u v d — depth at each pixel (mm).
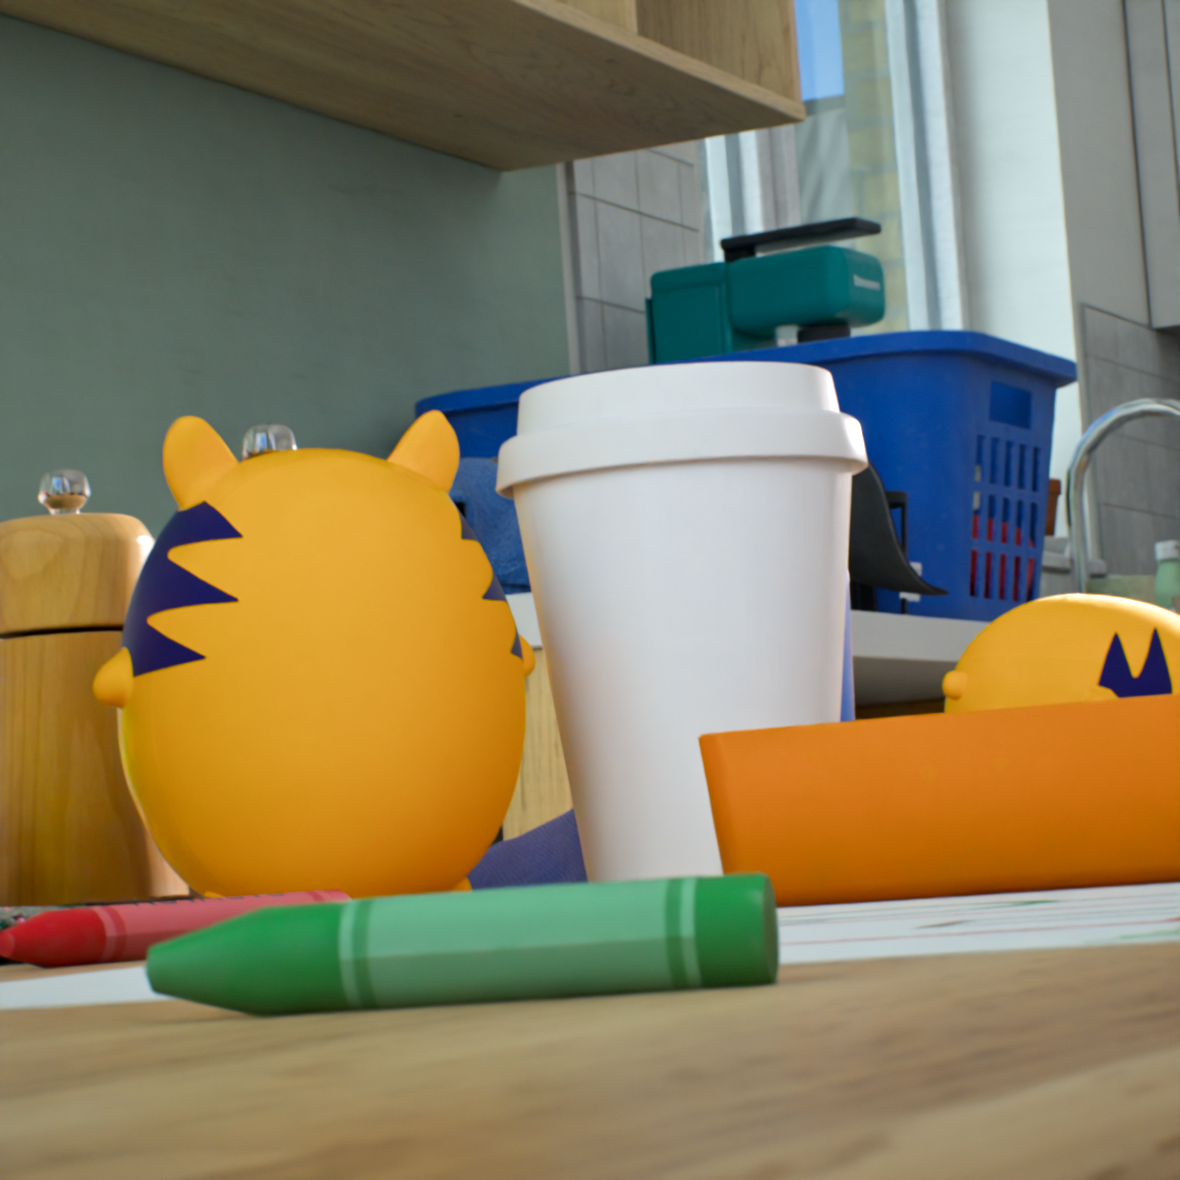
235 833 768
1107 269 4810
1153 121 4970
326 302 2857
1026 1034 205
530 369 3181
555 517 833
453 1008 303
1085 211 4745
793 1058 197
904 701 3014
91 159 2566
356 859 769
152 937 613
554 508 833
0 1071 247
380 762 763
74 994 415
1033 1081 166
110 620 946
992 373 2773
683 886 306
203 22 2541
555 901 308
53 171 2520
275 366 2774
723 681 821
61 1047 279
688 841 822
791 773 669
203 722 765
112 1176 148
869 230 3253
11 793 941
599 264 3315
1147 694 1206
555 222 3258
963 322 4678
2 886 940
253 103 2783
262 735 760
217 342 2699
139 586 791
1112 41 4937
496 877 1248
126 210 2602
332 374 2855
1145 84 4977
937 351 2685
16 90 2488
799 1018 243
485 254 3123
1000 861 654
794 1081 178
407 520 779
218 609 766
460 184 3092
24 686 942
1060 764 649
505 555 2008
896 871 662
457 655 774
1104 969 289
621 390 824
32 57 2510
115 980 468
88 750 937
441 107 2880
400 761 764
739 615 821
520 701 797
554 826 1243
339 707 760
